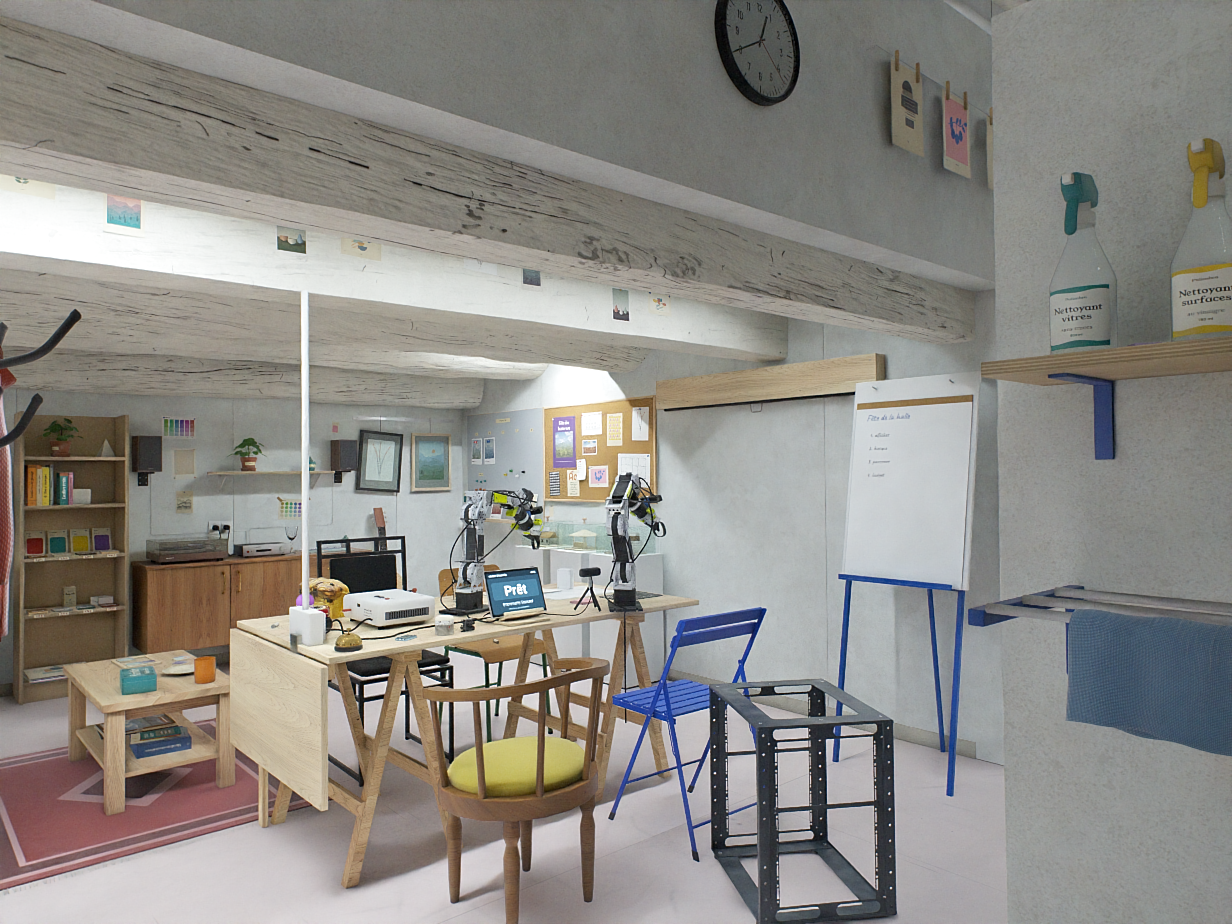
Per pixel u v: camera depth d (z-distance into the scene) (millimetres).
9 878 2687
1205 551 1094
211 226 2590
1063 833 1223
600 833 2977
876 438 3760
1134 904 1154
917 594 3915
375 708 4597
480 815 2292
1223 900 1079
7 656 4957
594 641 5125
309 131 1767
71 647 5157
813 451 4354
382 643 2680
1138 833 1151
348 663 3610
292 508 6061
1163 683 853
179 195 1688
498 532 6577
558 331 3579
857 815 3113
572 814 3144
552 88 2005
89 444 5238
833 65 2774
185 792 3395
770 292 2772
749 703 2584
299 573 5675
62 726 4334
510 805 2285
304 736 2559
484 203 2045
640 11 2200
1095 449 1188
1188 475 1108
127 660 3863
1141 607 969
